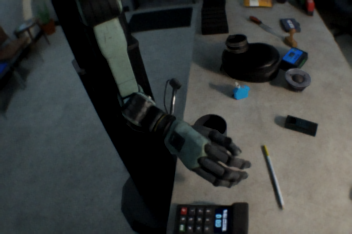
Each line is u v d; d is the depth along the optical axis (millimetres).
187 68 2719
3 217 1867
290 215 598
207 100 907
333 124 748
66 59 3326
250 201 647
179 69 2729
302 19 1180
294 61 922
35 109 2744
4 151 2396
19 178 2130
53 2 762
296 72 866
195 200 678
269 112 827
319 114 785
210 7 1282
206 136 591
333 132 729
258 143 759
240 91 862
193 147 580
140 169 1457
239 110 854
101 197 1898
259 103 859
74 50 905
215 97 910
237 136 789
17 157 2307
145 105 658
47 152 2284
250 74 889
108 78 1033
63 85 2932
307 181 648
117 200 1864
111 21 741
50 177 2089
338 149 688
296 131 760
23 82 3045
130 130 1255
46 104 2761
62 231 1742
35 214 1861
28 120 2643
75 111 2585
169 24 3406
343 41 2673
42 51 3680
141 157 1404
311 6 1148
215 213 607
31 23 3283
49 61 3404
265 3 1285
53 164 2178
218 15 1211
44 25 3918
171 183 1592
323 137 726
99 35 749
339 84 854
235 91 868
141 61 1091
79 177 2047
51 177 2087
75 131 2398
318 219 572
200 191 693
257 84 919
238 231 549
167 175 1620
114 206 1834
